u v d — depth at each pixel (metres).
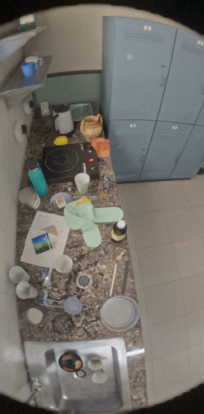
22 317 0.742
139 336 0.700
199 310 1.455
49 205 1.034
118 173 1.929
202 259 1.720
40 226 0.972
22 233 0.953
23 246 0.919
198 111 1.210
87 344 0.686
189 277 1.638
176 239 1.842
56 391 0.585
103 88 1.327
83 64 1.198
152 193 2.115
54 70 1.216
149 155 1.711
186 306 1.493
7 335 0.575
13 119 0.964
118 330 0.662
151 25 0.597
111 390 0.652
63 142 1.212
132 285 0.827
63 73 1.258
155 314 1.482
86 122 1.124
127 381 0.572
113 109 1.218
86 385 0.675
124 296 0.737
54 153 1.143
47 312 0.736
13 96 0.804
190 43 0.666
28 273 0.852
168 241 1.834
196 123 1.333
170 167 1.903
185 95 1.081
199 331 1.339
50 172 1.068
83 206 1.017
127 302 0.786
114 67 0.902
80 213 0.992
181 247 1.797
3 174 0.835
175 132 1.437
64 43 0.987
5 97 0.794
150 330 1.406
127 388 0.548
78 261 0.886
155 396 0.994
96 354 0.785
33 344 0.673
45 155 1.137
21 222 0.984
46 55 1.065
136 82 1.009
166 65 0.865
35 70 0.776
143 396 0.513
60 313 0.762
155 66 0.882
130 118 1.303
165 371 1.155
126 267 0.775
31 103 1.184
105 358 0.771
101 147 1.214
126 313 0.760
